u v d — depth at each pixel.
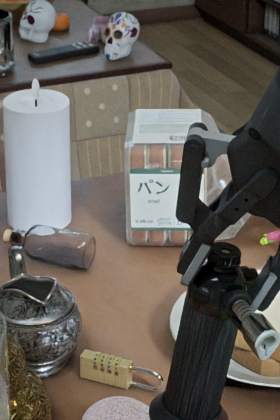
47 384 0.983
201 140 0.648
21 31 2.883
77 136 2.692
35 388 0.893
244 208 0.657
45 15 2.826
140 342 1.047
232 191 0.681
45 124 1.184
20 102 1.213
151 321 1.081
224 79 3.761
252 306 0.700
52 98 1.215
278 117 0.612
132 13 4.285
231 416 0.943
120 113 2.725
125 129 2.743
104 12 4.241
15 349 0.876
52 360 0.975
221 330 0.711
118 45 2.735
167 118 1.232
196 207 0.677
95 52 2.805
